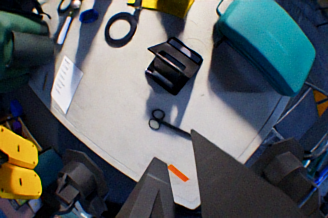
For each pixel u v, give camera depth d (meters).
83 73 0.315
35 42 0.210
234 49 0.237
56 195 0.267
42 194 0.853
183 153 0.319
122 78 0.301
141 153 0.337
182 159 0.323
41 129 1.432
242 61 0.251
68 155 0.385
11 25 0.133
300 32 0.149
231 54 0.252
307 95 0.445
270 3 0.150
